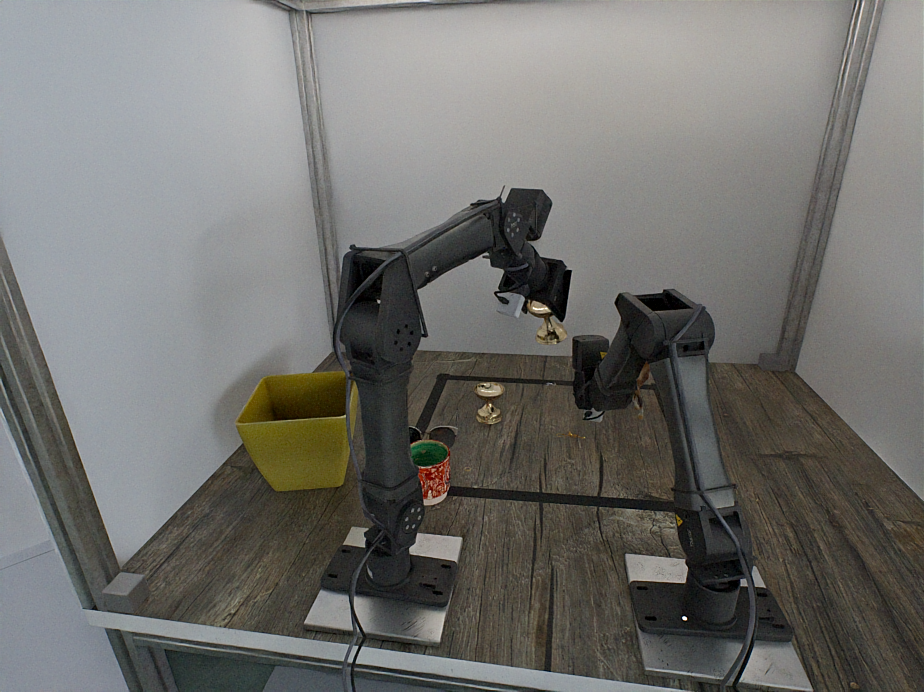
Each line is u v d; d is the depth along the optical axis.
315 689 1.220
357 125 1.348
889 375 0.997
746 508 0.891
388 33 1.256
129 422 0.807
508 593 0.741
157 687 0.815
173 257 0.888
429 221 1.413
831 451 1.038
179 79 0.886
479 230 0.696
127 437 0.804
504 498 0.930
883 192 1.036
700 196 1.282
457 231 0.671
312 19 1.271
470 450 1.072
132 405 0.811
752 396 1.253
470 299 1.478
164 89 0.852
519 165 1.322
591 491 0.943
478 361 1.479
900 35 1.003
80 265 0.711
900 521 0.854
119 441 0.789
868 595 0.723
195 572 0.790
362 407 0.658
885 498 0.906
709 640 0.653
